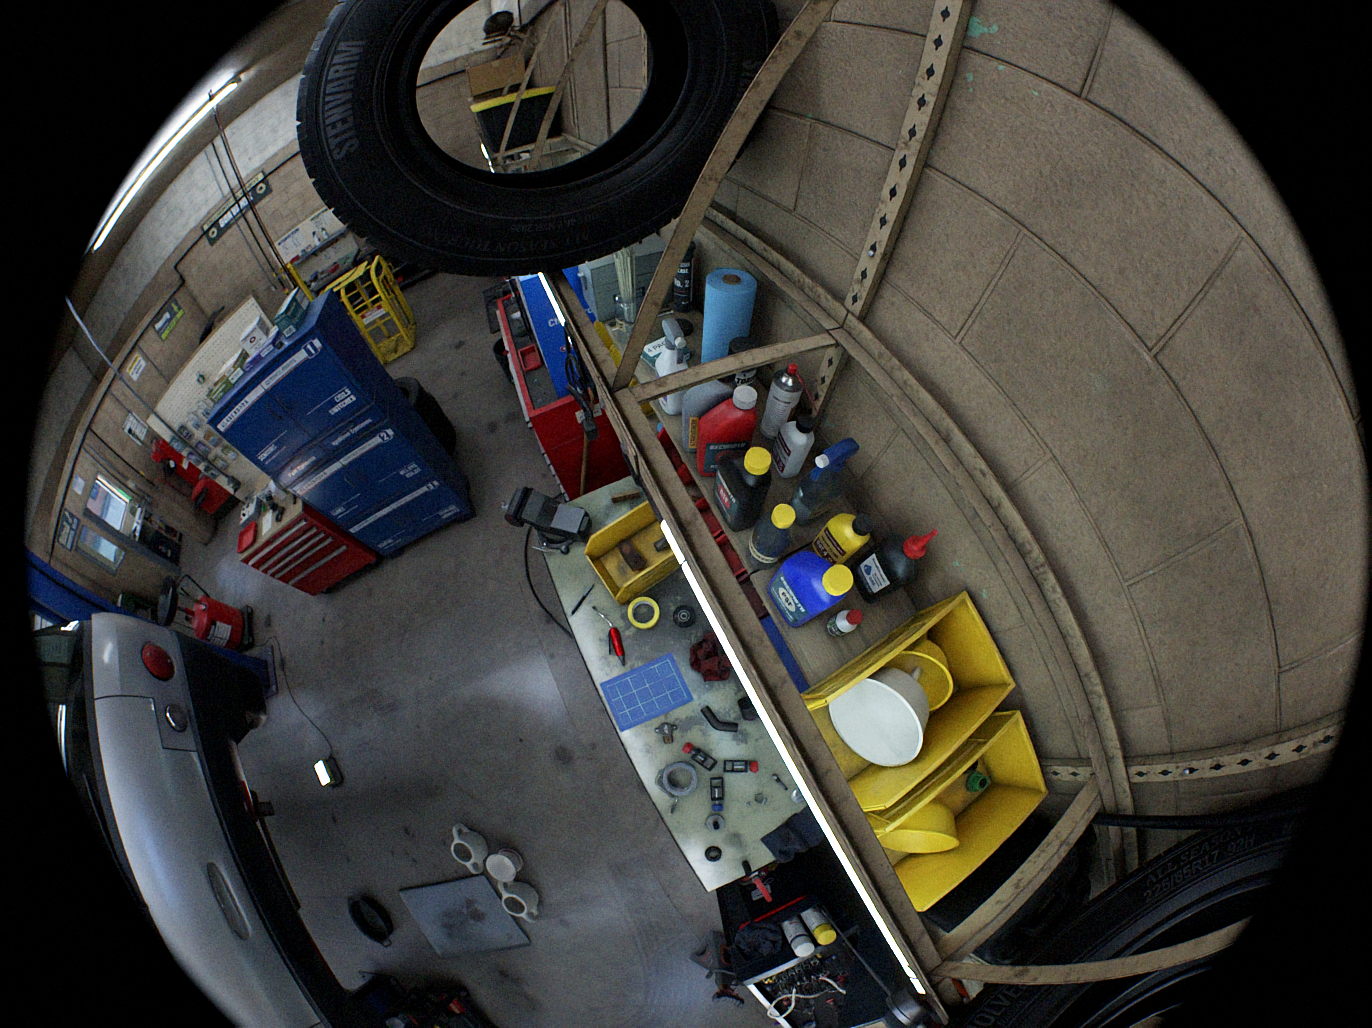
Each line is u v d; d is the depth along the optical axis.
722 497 0.763
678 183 0.510
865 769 0.612
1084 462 0.319
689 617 1.331
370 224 0.308
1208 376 0.119
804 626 0.737
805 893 1.101
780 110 0.416
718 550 0.429
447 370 3.082
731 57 0.295
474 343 3.232
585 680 2.124
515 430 2.796
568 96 1.024
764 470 0.614
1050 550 0.411
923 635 0.694
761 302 0.821
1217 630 0.151
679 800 1.103
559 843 1.716
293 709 1.771
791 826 1.061
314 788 1.555
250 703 0.758
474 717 1.978
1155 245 0.110
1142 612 0.271
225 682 0.585
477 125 1.711
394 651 2.081
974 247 0.324
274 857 0.398
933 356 0.485
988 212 0.275
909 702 0.513
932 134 0.253
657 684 1.256
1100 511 0.315
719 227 0.749
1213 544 0.157
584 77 0.808
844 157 0.396
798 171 0.490
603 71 0.695
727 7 0.197
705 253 0.919
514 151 1.241
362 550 2.021
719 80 0.338
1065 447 0.340
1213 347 0.100
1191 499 0.181
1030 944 0.238
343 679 1.948
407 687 1.998
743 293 0.724
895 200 0.364
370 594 2.218
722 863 1.012
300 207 1.949
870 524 0.636
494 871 1.486
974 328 0.395
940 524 0.621
